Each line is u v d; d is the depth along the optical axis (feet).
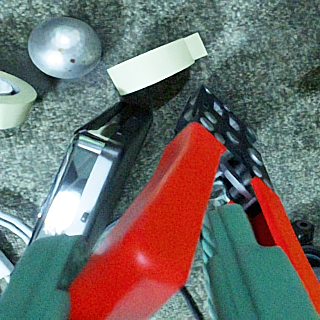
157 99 0.824
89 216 0.571
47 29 0.640
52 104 0.788
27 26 0.751
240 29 0.826
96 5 0.766
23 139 0.791
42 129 0.794
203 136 0.452
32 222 0.827
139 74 0.629
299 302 0.182
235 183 0.521
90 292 0.190
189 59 0.699
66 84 0.785
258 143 0.885
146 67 0.628
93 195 0.566
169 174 0.295
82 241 0.261
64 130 0.802
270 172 0.904
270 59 0.851
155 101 0.824
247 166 0.552
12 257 0.834
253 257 0.217
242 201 0.542
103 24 0.775
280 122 0.884
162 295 0.197
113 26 0.779
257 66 0.849
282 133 0.890
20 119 0.689
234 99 0.854
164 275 0.194
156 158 0.849
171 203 0.253
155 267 0.192
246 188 0.529
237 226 0.256
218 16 0.813
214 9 0.808
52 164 0.811
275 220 0.423
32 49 0.641
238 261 0.215
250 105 0.863
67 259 0.220
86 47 0.672
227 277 0.203
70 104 0.794
